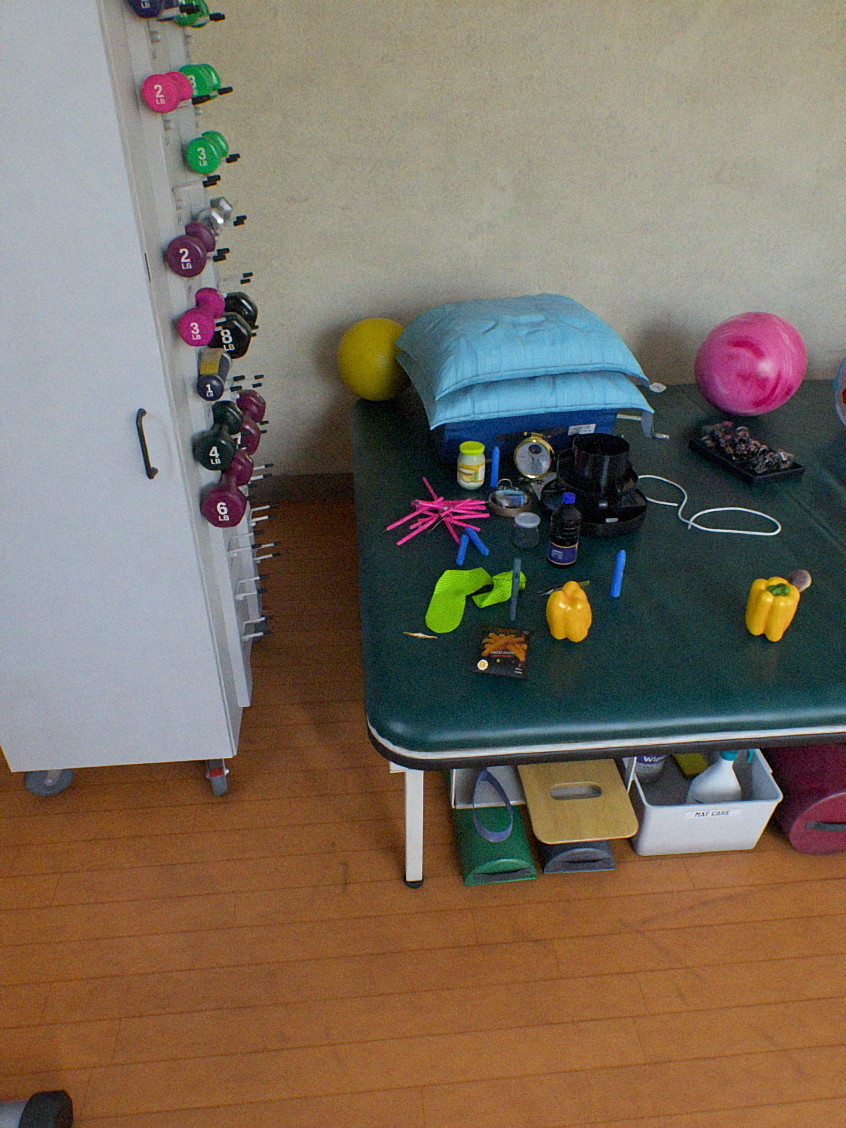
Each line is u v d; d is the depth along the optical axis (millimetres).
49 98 981
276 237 2419
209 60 2154
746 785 1678
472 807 1534
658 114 2327
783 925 1498
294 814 1713
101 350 1158
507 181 2391
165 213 1181
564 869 1584
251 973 1417
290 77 2193
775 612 1376
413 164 2341
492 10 2149
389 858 1621
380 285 2527
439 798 1751
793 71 2297
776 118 2361
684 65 2263
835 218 2539
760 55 2266
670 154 2390
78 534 1324
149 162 1142
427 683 1323
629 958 1443
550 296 2078
